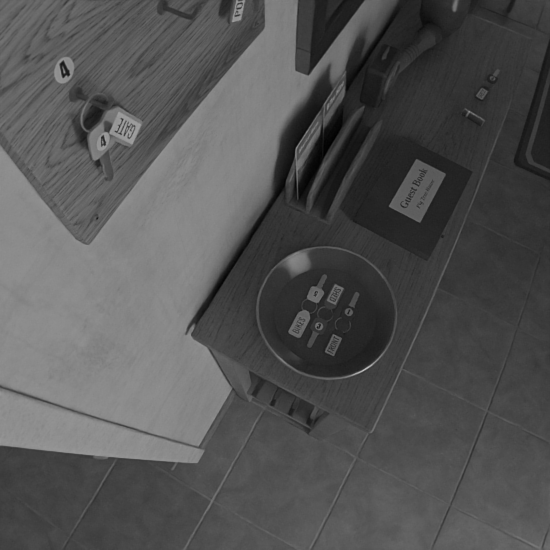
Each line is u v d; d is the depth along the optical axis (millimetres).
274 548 1345
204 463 1443
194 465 1440
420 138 918
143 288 550
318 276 795
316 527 1369
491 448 1455
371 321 764
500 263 1713
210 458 1449
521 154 1908
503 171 1876
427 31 977
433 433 1477
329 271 797
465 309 1642
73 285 411
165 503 1394
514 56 1020
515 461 1437
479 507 1384
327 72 821
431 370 1558
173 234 559
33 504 1382
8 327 350
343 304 777
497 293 1666
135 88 333
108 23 275
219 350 752
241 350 752
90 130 290
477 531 1356
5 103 235
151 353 672
